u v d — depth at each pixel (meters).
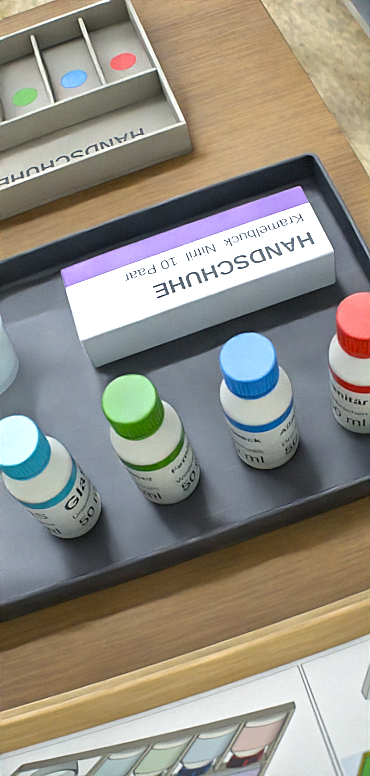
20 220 0.533
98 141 0.549
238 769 0.267
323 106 0.536
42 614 0.411
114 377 0.462
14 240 0.526
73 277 0.461
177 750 0.301
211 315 0.457
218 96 0.556
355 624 0.359
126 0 0.584
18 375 0.474
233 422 0.382
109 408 0.354
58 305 0.492
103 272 0.459
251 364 0.353
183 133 0.520
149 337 0.457
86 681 0.392
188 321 0.455
